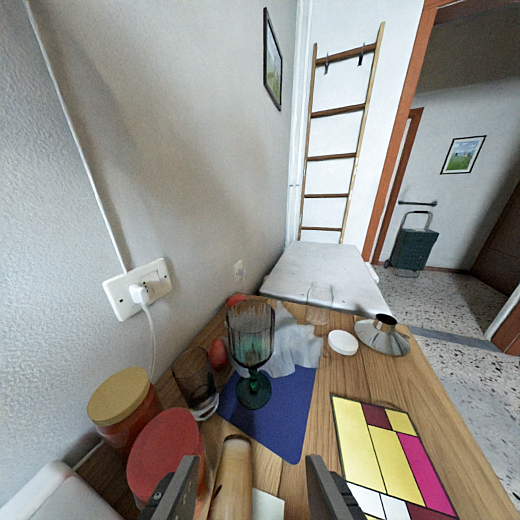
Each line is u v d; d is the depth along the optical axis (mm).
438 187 2348
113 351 297
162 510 56
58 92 198
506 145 2005
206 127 444
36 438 221
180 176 385
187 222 423
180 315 441
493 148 2048
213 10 416
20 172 184
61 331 231
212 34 423
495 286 2212
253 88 661
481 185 2197
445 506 219
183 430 201
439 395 339
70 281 233
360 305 653
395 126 1102
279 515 218
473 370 1257
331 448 274
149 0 281
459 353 1387
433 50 1935
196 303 497
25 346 202
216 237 551
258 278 1027
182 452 184
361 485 237
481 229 2353
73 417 255
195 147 417
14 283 189
